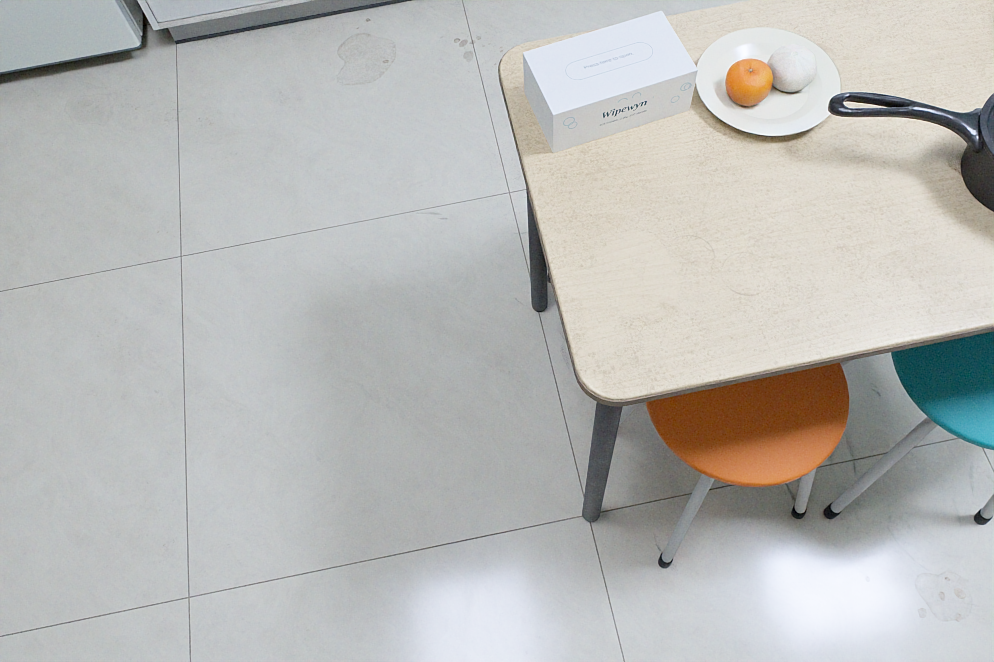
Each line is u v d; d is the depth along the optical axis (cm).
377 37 226.9
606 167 112.0
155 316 191.8
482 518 166.3
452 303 188.6
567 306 103.0
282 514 169.2
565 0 228.9
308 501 170.1
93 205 207.2
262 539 167.1
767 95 113.5
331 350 185.2
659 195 109.5
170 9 214.6
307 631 158.7
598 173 111.6
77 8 208.2
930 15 120.6
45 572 166.8
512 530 164.9
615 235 107.1
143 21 235.2
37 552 168.7
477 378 180.0
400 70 221.1
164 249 200.0
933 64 116.5
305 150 210.9
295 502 170.1
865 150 110.7
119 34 217.3
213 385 183.1
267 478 172.8
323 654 156.7
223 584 163.6
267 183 207.0
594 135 113.2
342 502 169.5
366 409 178.3
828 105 104.9
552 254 106.4
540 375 179.4
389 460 172.9
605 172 111.6
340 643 157.4
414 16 229.6
